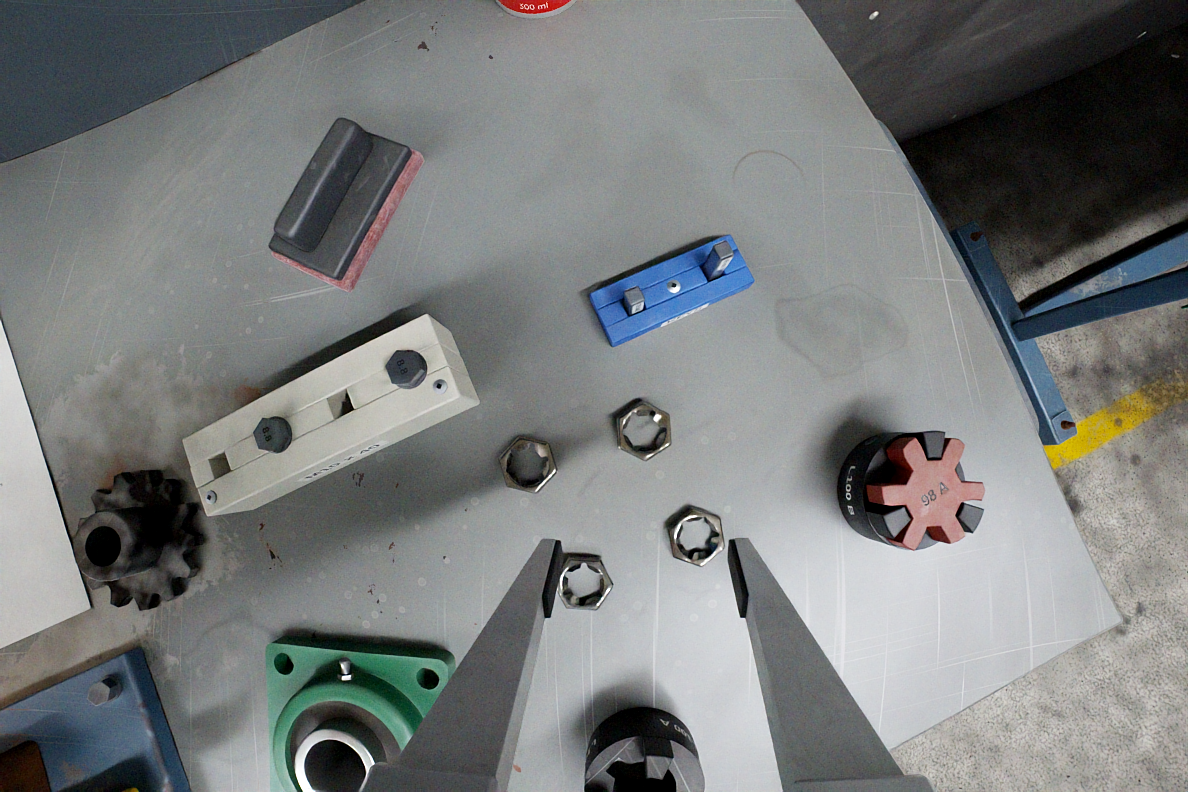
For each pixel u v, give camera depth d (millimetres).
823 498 299
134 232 324
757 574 169
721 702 287
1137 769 1096
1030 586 290
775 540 297
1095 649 1126
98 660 292
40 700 279
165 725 285
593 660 291
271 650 278
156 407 310
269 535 300
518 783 283
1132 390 1195
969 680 285
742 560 177
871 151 322
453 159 324
